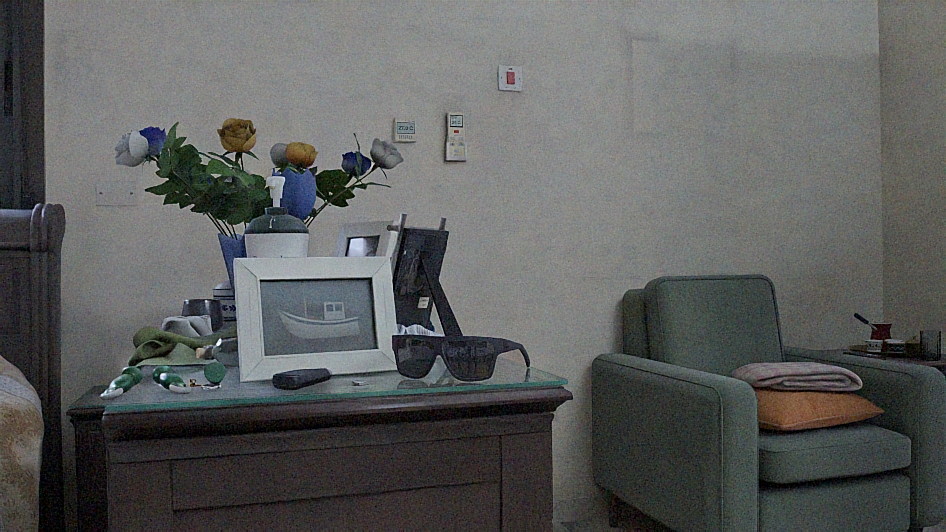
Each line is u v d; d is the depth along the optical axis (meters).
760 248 3.057
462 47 2.709
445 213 2.694
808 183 3.121
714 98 2.995
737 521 2.046
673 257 2.947
